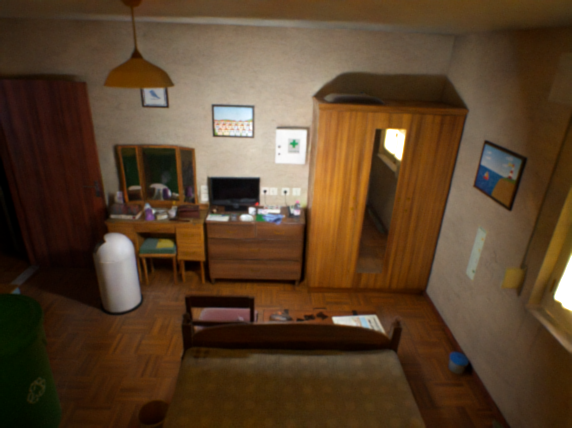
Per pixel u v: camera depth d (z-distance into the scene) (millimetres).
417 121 3195
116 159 3867
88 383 2792
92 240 4069
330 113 3163
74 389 2737
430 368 3061
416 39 3456
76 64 3484
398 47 3482
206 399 2054
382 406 2054
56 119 3535
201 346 2446
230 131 3756
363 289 3969
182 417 1939
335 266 3781
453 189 3413
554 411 2117
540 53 2311
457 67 3384
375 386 2178
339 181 3410
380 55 3508
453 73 3459
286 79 3580
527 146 2420
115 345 3163
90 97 3609
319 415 1989
